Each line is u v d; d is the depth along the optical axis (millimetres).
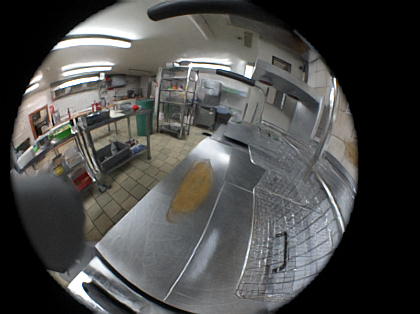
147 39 818
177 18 359
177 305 51
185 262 119
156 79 3085
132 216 173
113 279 65
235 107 3273
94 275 54
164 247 137
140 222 167
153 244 138
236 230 168
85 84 1948
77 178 833
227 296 59
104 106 1792
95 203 930
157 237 150
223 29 465
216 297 61
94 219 774
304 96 243
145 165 1651
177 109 4446
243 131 513
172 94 4140
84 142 998
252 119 754
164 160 1826
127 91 3993
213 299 58
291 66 288
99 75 2025
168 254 128
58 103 1390
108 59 1232
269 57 370
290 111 539
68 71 712
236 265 108
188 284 85
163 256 124
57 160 613
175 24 482
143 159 1771
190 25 496
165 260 118
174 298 62
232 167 345
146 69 2927
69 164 608
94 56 807
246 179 301
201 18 313
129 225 156
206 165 339
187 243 148
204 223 183
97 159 889
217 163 357
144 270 97
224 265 111
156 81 3133
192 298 64
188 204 216
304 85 181
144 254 120
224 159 386
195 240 154
